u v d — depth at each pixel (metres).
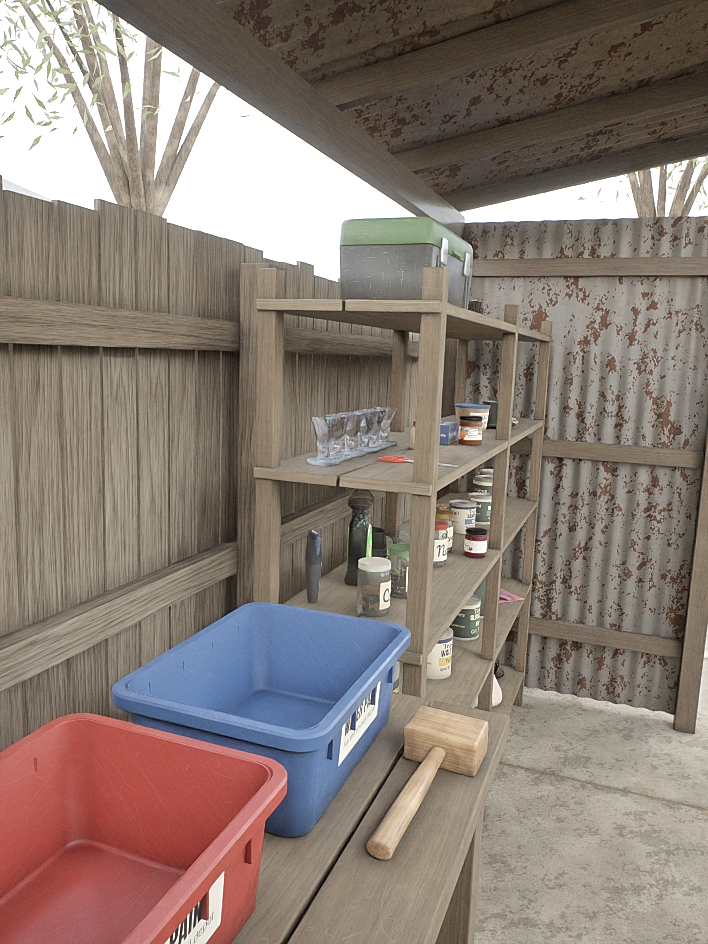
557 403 3.143
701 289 2.880
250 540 1.824
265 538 1.539
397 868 0.896
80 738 0.907
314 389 2.312
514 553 3.298
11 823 0.825
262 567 1.551
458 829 0.975
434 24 1.674
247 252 1.851
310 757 0.918
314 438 2.347
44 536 1.289
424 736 1.116
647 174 12.051
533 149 2.693
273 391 1.487
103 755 0.901
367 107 2.117
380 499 3.035
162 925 0.590
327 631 1.300
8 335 1.118
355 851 0.924
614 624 3.186
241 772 0.832
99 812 0.909
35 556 1.274
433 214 2.697
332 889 0.857
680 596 3.067
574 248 3.035
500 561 2.275
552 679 3.315
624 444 3.060
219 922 0.729
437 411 1.379
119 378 1.438
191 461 1.700
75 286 1.304
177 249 1.576
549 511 3.219
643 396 3.009
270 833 0.952
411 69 1.780
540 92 2.168
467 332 2.265
